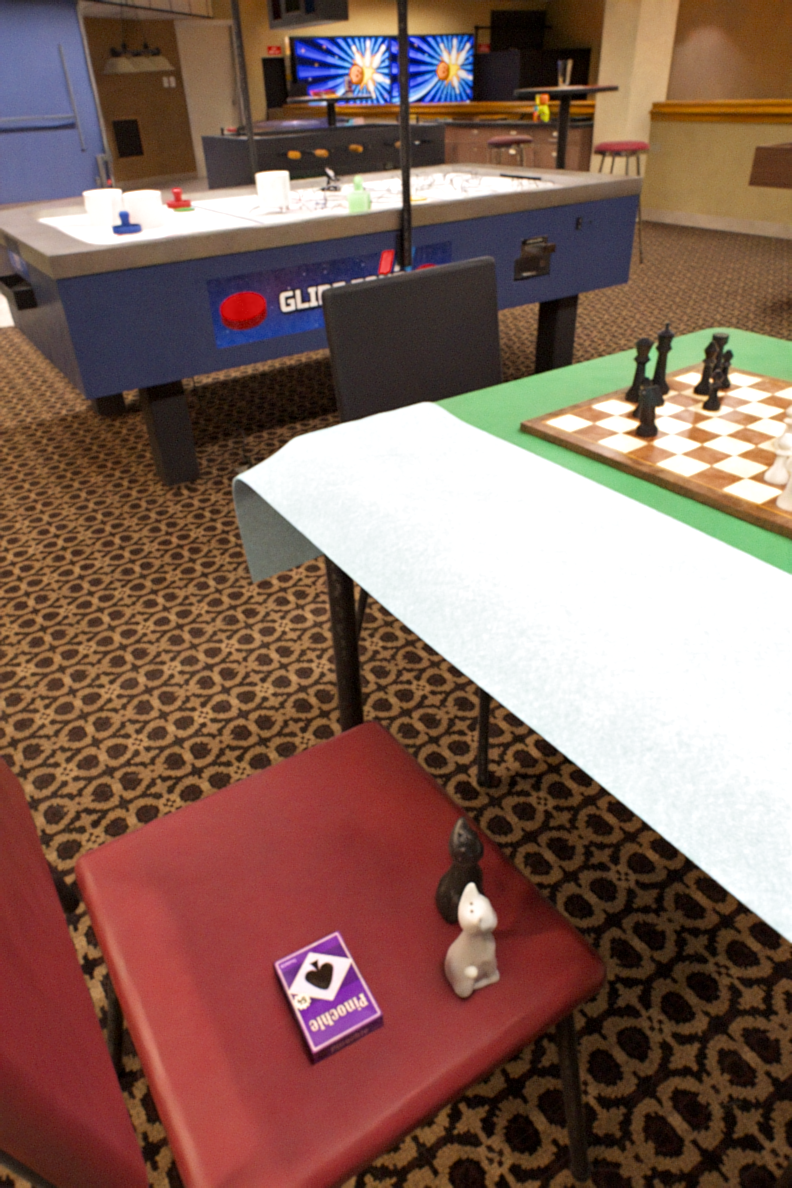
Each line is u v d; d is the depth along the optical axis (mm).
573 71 13248
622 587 698
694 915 1238
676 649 621
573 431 984
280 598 2053
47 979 483
